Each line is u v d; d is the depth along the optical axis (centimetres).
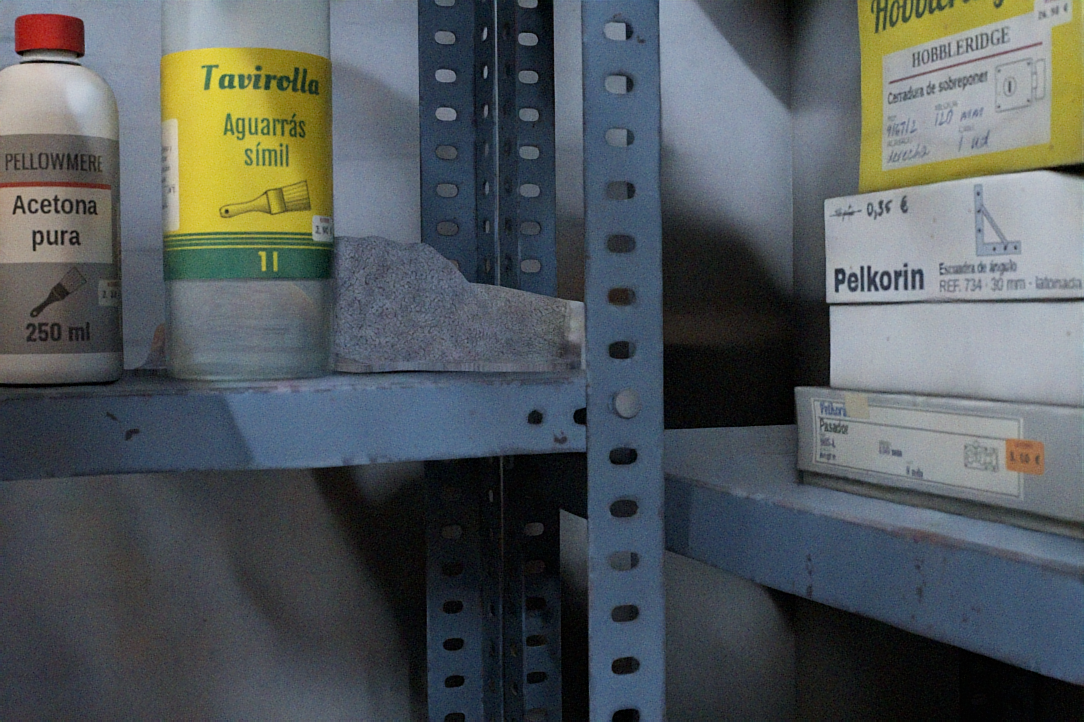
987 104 56.8
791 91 143.2
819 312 139.1
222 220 69.3
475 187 99.5
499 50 98.2
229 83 69.1
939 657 121.8
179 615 125.3
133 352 123.6
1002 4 55.8
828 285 67.4
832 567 59.9
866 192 64.9
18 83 66.9
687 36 139.5
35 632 121.5
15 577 120.9
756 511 65.9
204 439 64.9
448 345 84.5
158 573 124.6
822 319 138.6
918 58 61.0
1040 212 53.6
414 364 79.1
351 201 129.3
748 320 142.3
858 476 64.6
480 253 99.0
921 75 60.8
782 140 143.0
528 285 99.8
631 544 71.5
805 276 141.4
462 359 85.1
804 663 143.0
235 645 126.9
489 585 98.7
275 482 127.7
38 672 121.6
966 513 57.6
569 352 87.9
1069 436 51.4
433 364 79.0
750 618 143.1
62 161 67.1
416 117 131.1
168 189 70.9
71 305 67.4
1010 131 55.5
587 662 137.6
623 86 137.5
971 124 57.8
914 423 60.5
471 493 99.9
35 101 66.7
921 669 124.3
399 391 67.8
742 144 141.6
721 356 141.4
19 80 67.0
